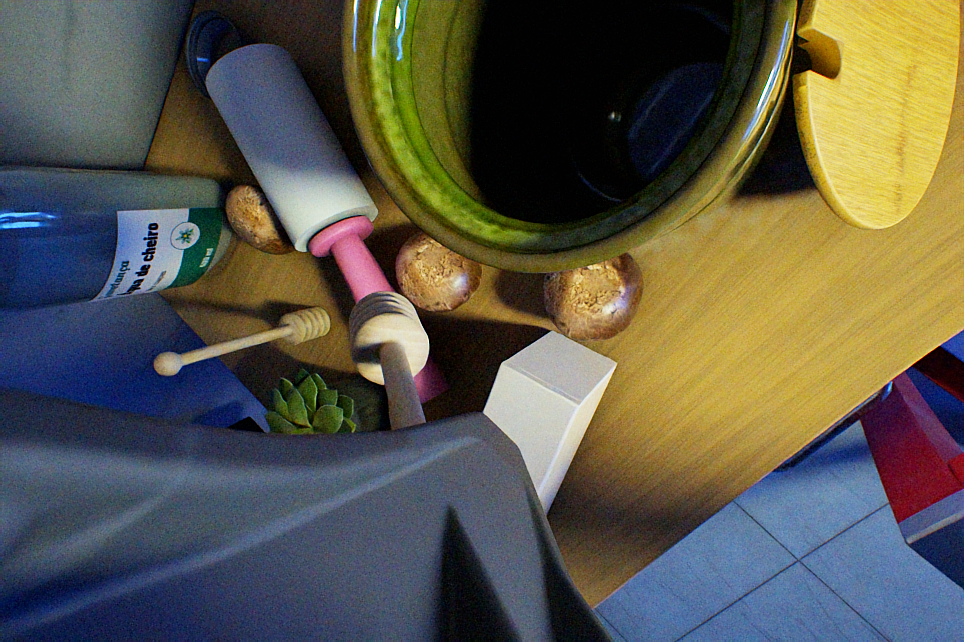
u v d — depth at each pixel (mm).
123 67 367
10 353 466
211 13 342
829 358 249
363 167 336
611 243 127
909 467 299
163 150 408
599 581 325
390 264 342
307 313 362
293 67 317
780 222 247
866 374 245
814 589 1119
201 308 427
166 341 600
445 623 50
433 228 147
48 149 371
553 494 305
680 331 275
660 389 285
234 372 426
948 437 344
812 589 1120
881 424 358
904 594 1054
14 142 357
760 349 261
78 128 374
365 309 155
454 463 71
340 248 313
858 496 1048
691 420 282
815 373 253
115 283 335
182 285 390
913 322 234
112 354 552
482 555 63
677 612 1258
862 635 1100
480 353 328
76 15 334
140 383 619
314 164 300
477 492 71
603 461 308
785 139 239
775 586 1150
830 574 1099
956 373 764
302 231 301
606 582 323
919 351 235
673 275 271
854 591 1088
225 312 416
